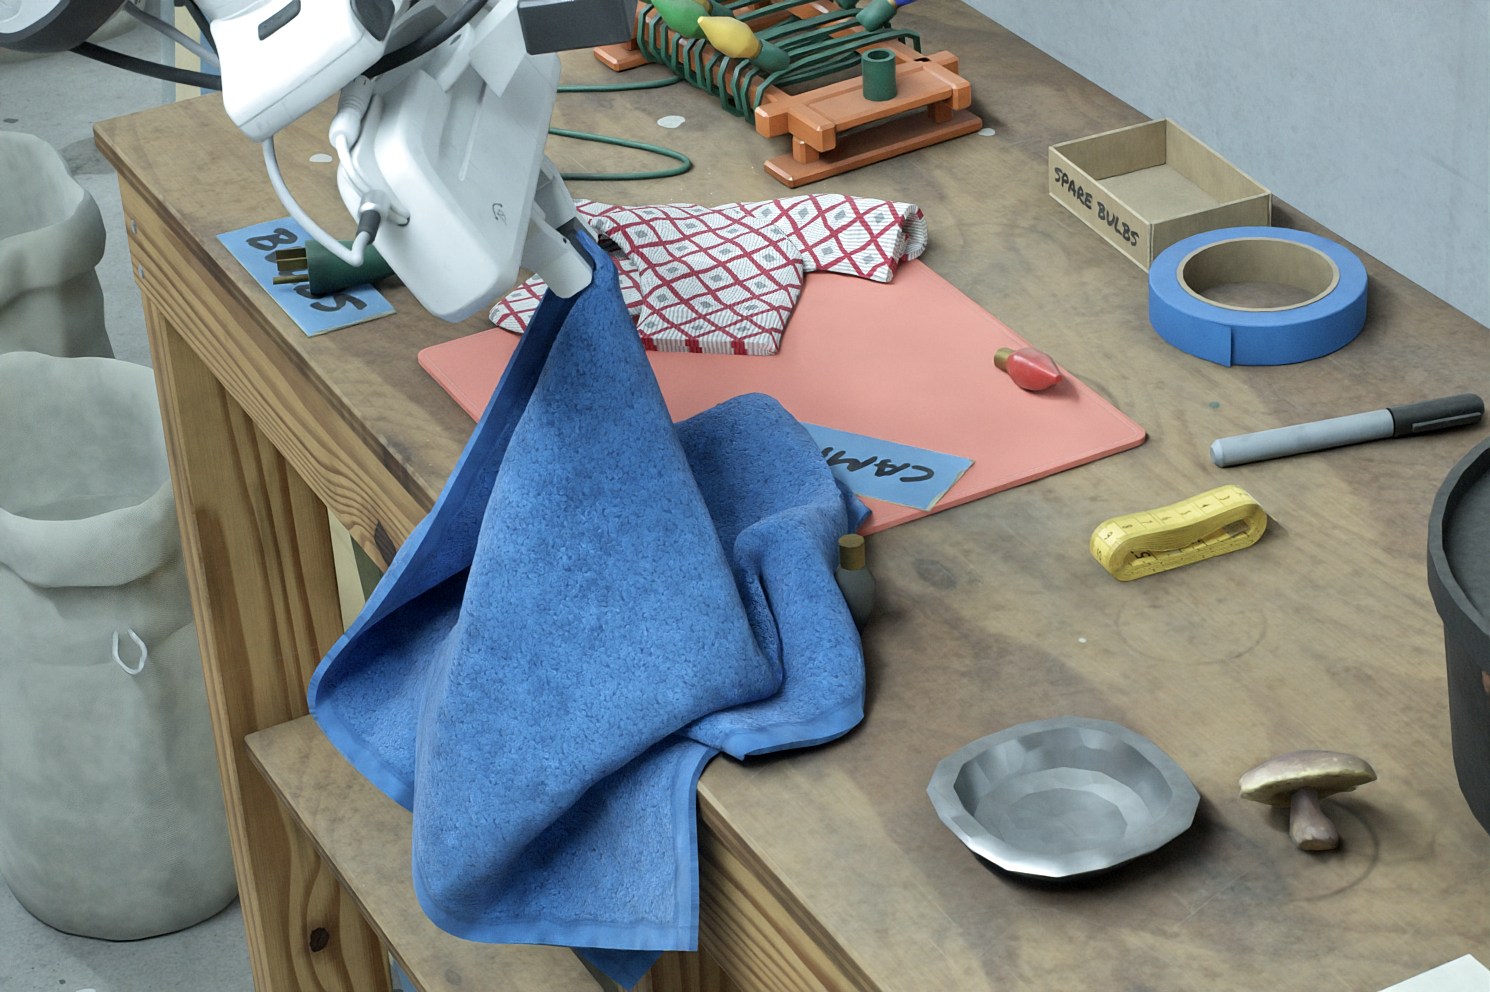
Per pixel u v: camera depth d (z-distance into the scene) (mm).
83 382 2764
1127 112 1960
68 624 2578
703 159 1937
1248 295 1761
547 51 1334
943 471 1614
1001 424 1653
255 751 2203
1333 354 1703
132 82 4226
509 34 1339
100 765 2648
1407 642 1480
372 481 1745
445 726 1437
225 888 2748
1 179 3151
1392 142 1749
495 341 1754
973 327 1739
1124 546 1523
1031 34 2052
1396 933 1310
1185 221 1780
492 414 1433
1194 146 1859
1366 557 1540
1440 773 1397
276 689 2213
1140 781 1382
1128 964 1303
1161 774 1370
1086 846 1361
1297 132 1825
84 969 2719
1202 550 1542
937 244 1830
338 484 1803
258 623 2184
